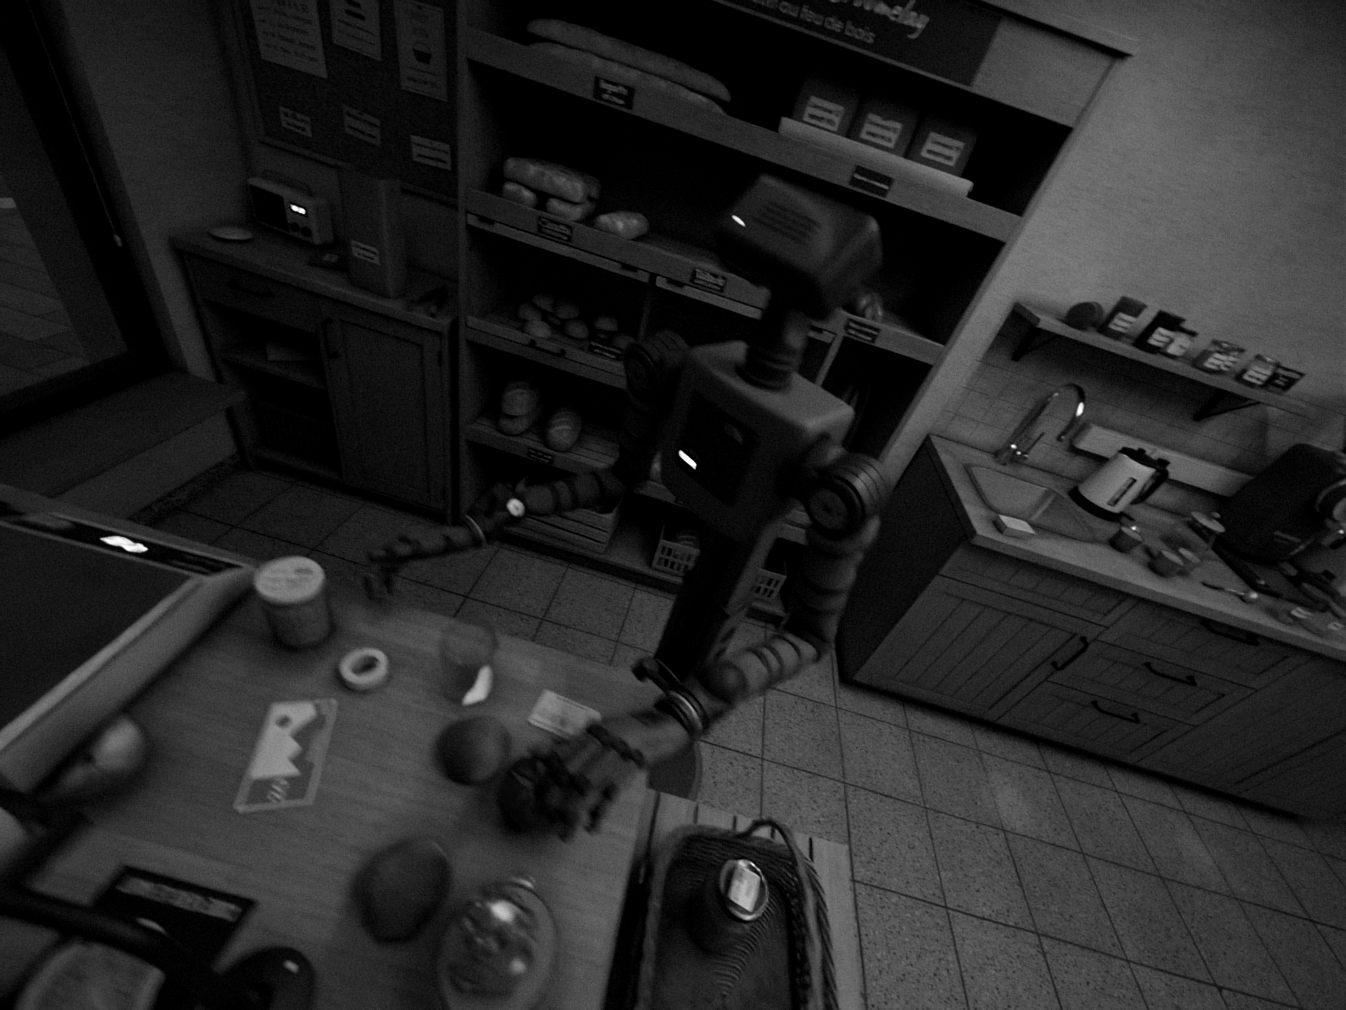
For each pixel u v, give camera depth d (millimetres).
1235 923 1799
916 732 2060
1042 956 1557
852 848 1652
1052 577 1624
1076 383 1841
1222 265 1579
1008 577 1649
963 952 1509
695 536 2292
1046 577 1627
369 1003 493
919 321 1727
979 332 1792
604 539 2140
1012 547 1539
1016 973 1504
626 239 1456
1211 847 2013
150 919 496
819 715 2001
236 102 1722
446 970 474
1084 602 1665
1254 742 1919
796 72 1446
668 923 866
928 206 1294
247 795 588
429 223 1855
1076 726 2016
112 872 515
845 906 961
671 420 799
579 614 2067
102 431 1549
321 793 609
